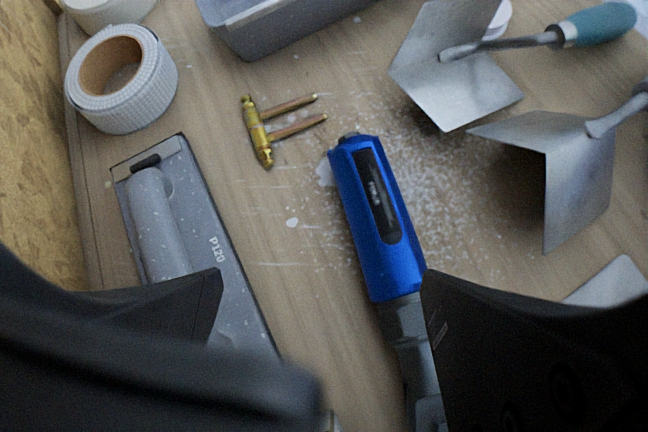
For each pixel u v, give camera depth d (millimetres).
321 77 347
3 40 395
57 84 479
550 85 241
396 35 335
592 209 170
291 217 290
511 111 249
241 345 238
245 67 390
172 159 349
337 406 199
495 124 219
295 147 322
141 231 266
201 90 397
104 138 415
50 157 380
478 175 239
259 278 274
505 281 193
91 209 371
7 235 263
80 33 535
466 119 239
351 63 341
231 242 294
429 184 254
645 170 172
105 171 390
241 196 318
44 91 435
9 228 270
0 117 328
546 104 236
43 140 382
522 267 191
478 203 229
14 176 308
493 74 266
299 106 338
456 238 225
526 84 252
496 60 276
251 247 290
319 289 250
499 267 200
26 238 282
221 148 352
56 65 503
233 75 391
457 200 238
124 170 358
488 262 205
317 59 359
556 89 237
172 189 330
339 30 366
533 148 163
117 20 482
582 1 257
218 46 420
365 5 358
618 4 209
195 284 105
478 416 52
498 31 283
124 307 72
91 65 434
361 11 366
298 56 371
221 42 422
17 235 274
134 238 320
